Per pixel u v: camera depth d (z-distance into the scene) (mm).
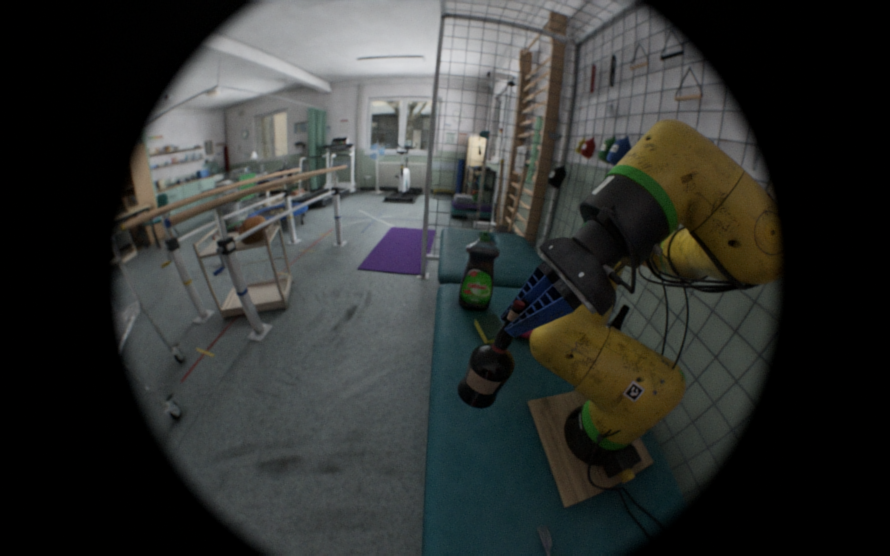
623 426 261
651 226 166
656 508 200
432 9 1531
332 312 1417
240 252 2035
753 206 94
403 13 1598
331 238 2519
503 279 1004
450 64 3196
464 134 4775
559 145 1496
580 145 1090
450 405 470
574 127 1253
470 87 4190
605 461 293
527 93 1971
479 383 275
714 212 130
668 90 460
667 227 165
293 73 2649
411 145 4520
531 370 565
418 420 866
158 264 1563
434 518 257
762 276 97
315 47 2132
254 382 844
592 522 218
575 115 1216
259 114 4116
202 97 2454
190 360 798
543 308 227
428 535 232
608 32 674
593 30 754
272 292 1469
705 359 416
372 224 3038
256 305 1256
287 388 874
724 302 380
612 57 676
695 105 389
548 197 1739
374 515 494
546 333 369
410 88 4194
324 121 4348
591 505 248
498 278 1006
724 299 381
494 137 4255
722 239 131
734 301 345
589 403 357
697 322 473
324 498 506
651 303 699
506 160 2665
